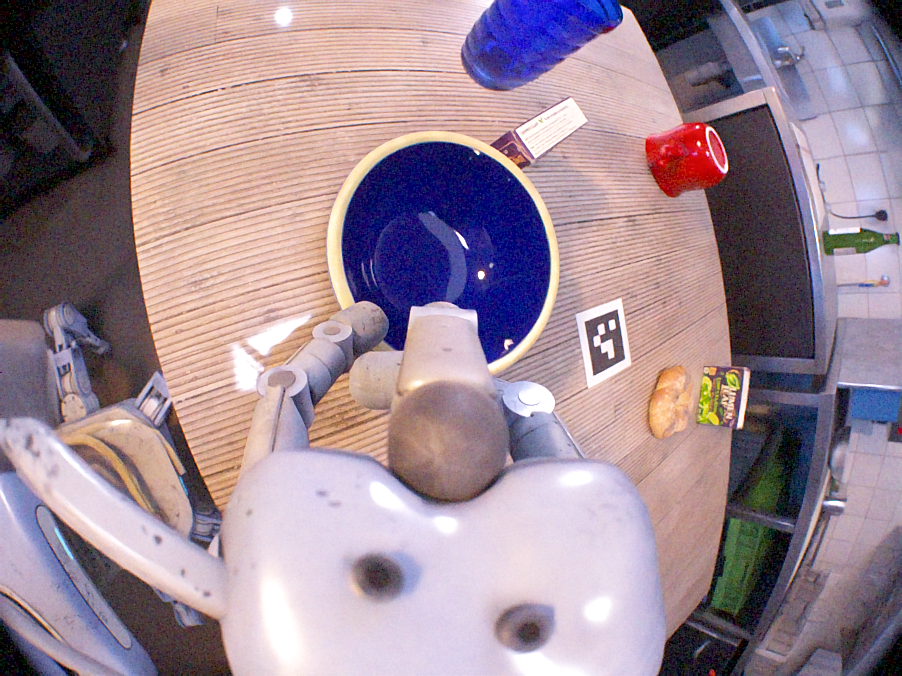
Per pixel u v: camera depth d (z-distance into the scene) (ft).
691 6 2.397
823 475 1.721
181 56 0.555
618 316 1.218
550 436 0.337
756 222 1.879
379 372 0.402
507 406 0.373
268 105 0.688
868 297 2.118
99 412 1.451
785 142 1.452
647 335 1.308
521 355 0.743
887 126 1.173
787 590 2.040
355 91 0.783
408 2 0.829
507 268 0.856
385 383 0.400
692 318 1.494
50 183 1.612
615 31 1.318
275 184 0.715
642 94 1.368
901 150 1.122
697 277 1.524
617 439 1.240
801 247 1.623
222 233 0.668
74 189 1.785
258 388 0.355
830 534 2.643
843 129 1.754
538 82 1.057
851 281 2.291
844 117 1.669
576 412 1.131
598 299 1.168
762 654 2.012
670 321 1.393
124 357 2.161
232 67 0.629
